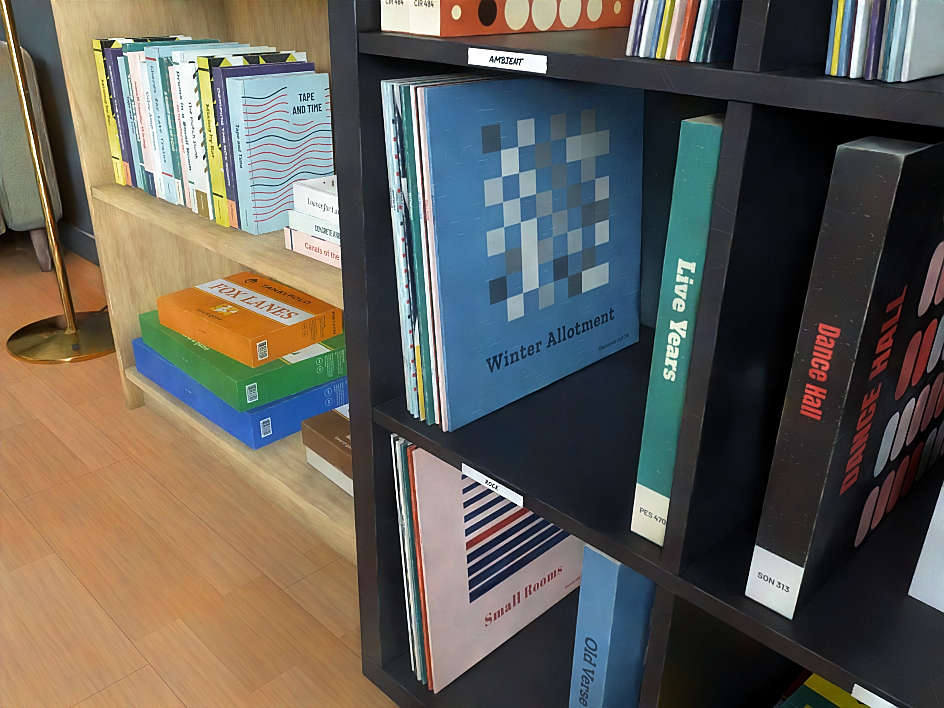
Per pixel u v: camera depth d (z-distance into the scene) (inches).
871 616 22.65
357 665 40.85
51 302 83.14
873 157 17.43
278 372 52.05
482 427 31.56
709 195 20.56
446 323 29.69
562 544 42.04
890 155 17.19
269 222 47.05
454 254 29.21
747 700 33.72
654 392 23.62
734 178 19.12
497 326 31.69
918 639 21.90
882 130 24.26
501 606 39.49
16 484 54.37
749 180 19.31
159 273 61.58
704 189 20.61
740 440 24.11
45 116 92.10
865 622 22.44
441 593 36.08
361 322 31.46
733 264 20.12
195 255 63.20
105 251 58.17
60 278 72.44
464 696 37.36
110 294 59.42
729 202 19.38
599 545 25.91
